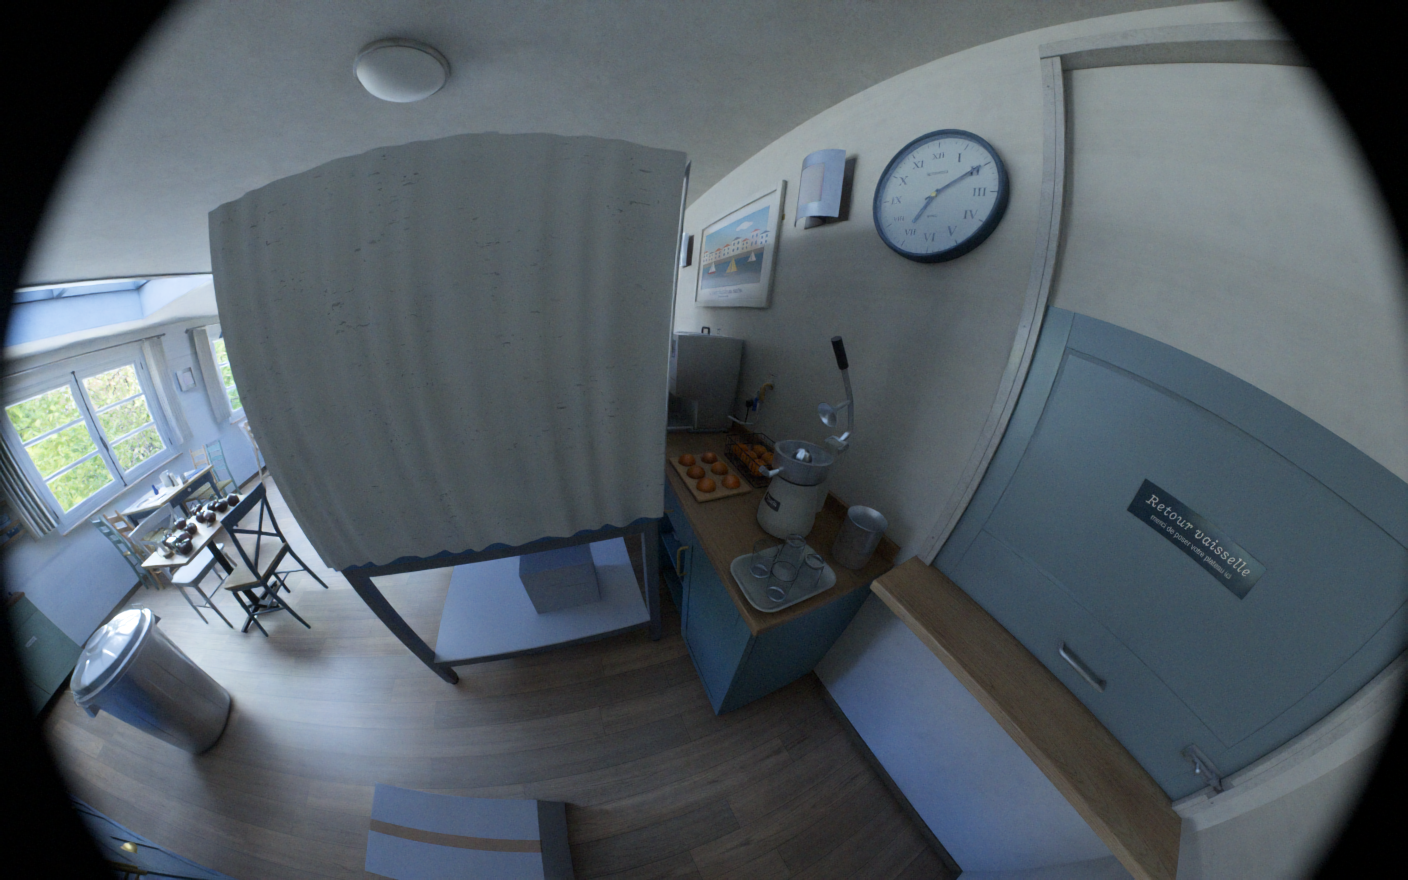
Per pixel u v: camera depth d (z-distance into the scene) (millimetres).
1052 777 171
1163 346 142
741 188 1211
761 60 412
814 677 1192
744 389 1530
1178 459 147
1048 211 239
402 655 885
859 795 722
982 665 396
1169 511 163
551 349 549
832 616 813
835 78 433
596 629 1129
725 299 1550
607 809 647
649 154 409
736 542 822
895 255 635
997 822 314
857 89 457
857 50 294
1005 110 197
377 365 365
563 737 855
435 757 585
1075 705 255
